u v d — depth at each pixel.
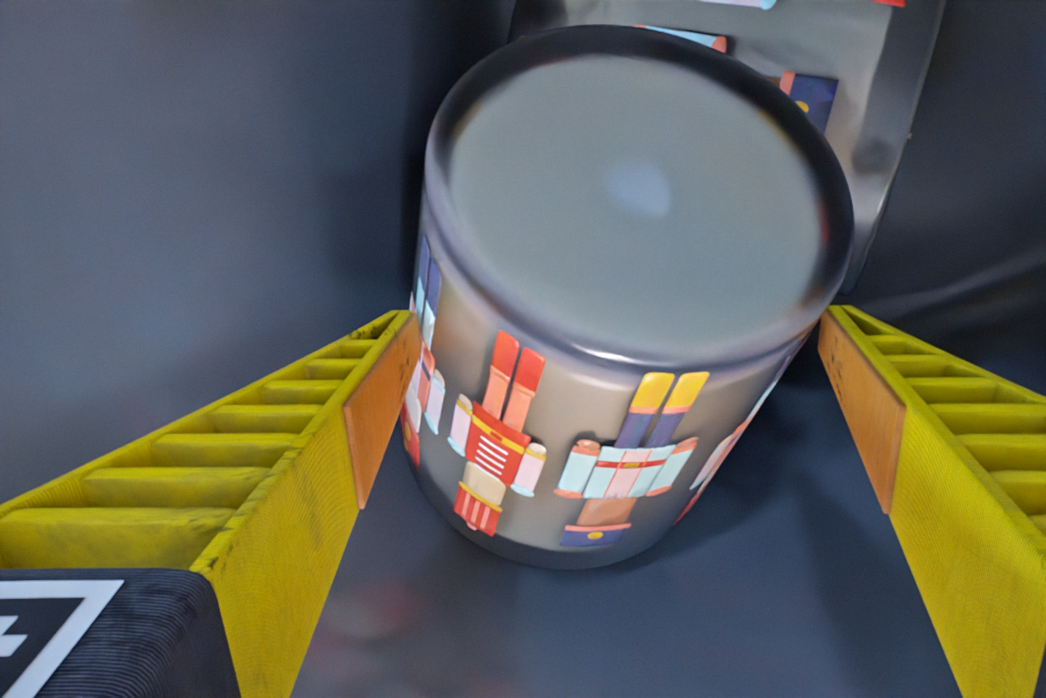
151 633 0.076
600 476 0.164
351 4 0.238
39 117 0.168
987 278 0.272
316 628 0.188
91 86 0.176
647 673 0.207
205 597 0.083
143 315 0.185
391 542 0.209
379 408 0.138
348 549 0.202
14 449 0.162
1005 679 0.089
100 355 0.177
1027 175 0.256
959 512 0.100
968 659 0.098
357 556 0.202
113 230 0.181
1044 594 0.081
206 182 0.201
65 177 0.173
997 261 0.269
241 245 0.208
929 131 0.258
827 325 0.154
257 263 0.211
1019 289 0.269
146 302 0.186
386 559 0.206
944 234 0.270
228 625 0.087
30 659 0.073
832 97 0.186
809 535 0.239
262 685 0.096
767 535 0.241
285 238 0.219
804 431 0.273
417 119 0.267
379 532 0.209
